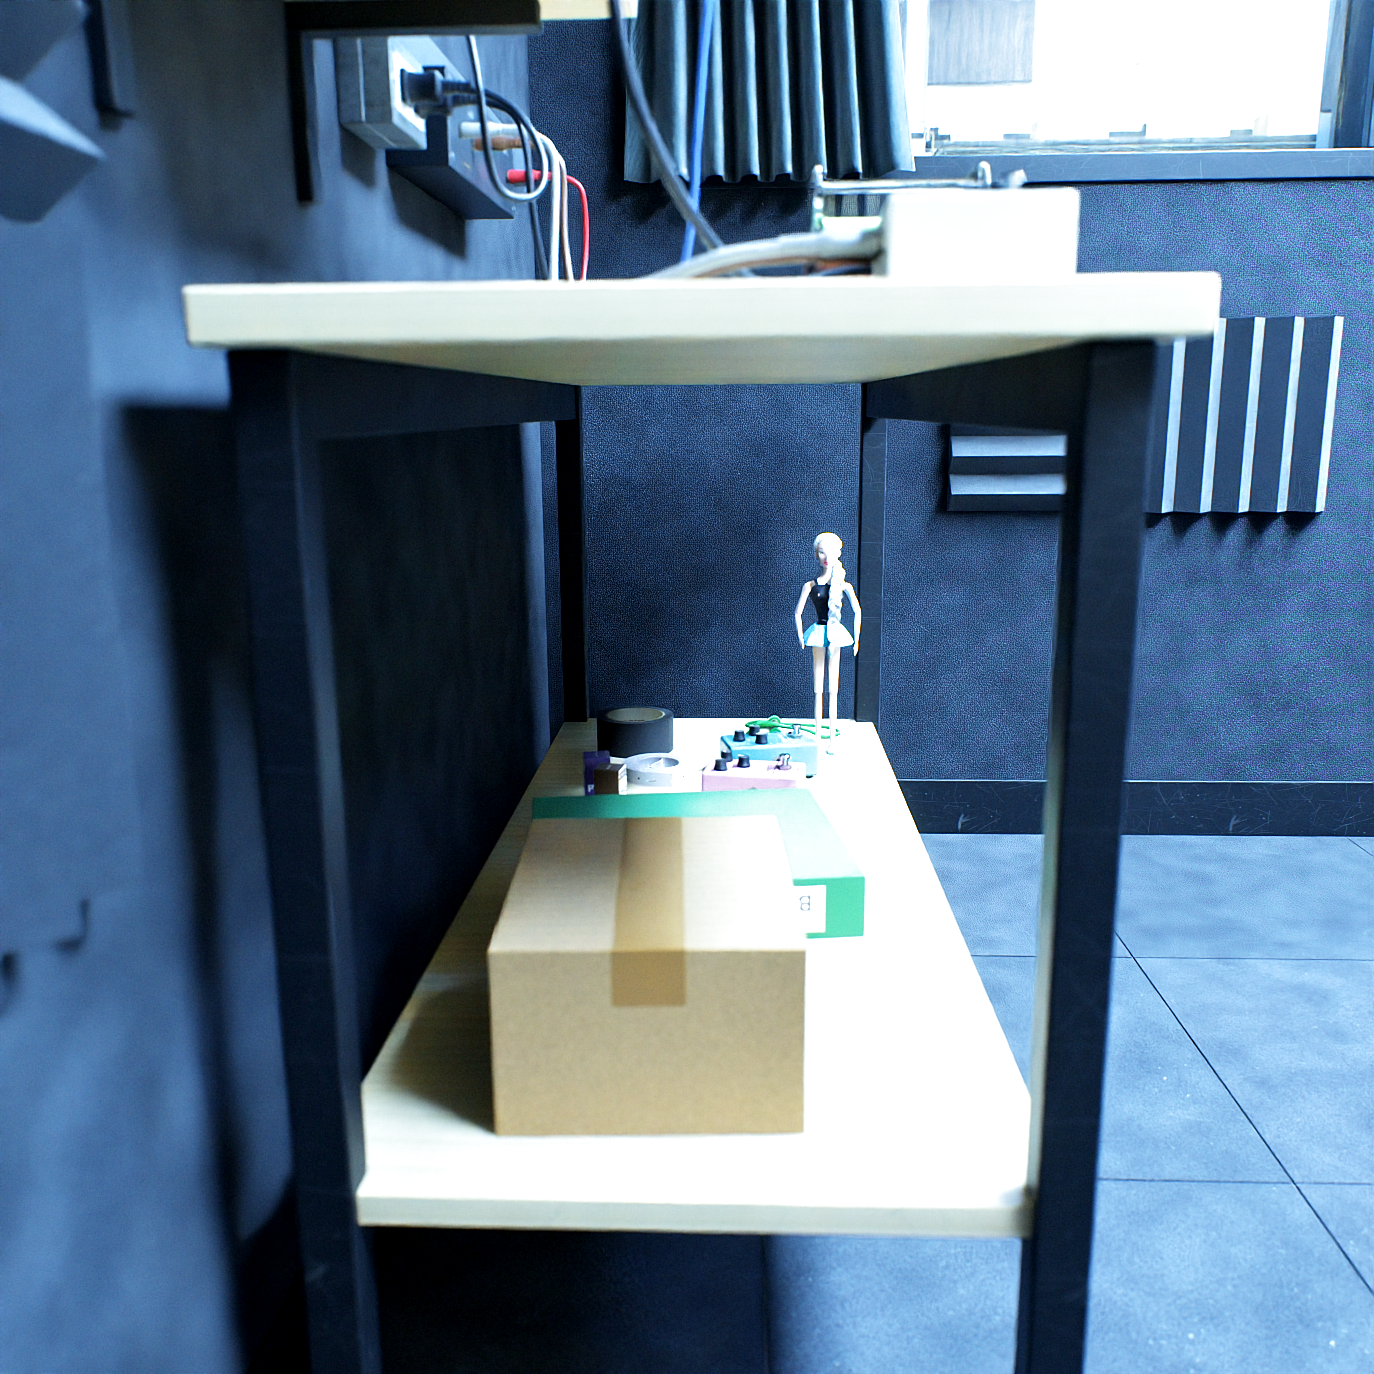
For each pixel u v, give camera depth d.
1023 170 1.931
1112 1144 1.257
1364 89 1.928
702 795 1.339
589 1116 0.813
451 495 1.426
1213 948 1.705
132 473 0.678
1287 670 2.085
